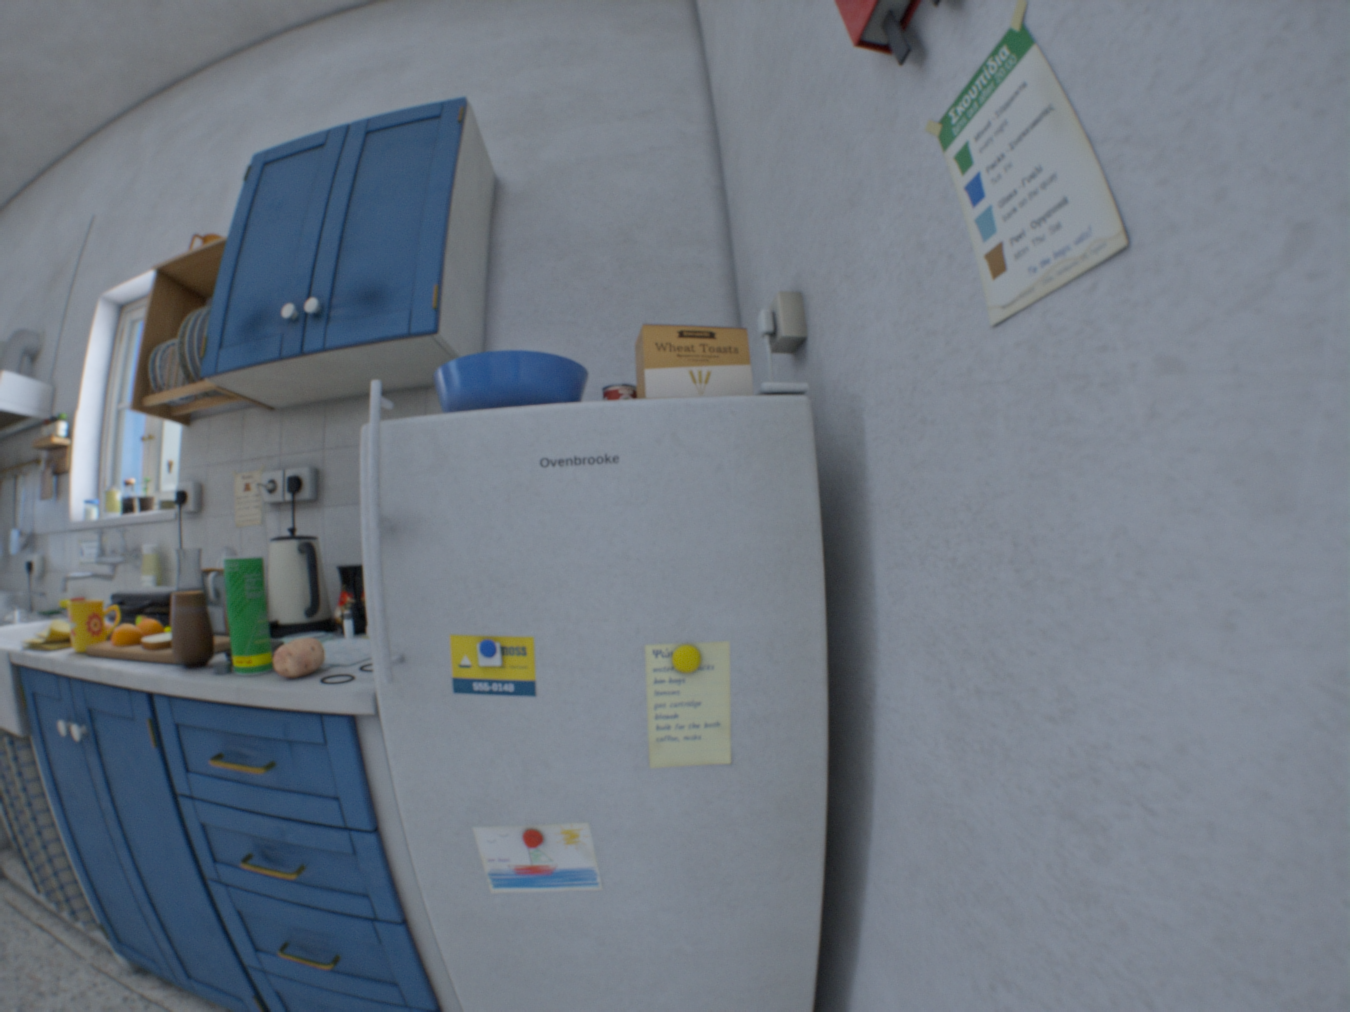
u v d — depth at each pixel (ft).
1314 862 0.255
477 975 1.718
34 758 1.611
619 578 1.851
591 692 1.826
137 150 3.549
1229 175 0.389
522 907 1.759
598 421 1.866
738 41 2.939
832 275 2.126
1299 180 0.268
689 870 1.824
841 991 2.055
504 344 3.911
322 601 3.184
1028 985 0.817
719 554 1.883
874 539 1.977
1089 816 0.796
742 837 1.847
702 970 1.805
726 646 1.870
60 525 3.344
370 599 1.770
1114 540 0.808
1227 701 0.512
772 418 1.918
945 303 1.329
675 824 1.828
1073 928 0.743
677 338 2.216
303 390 3.385
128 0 1.784
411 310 2.807
